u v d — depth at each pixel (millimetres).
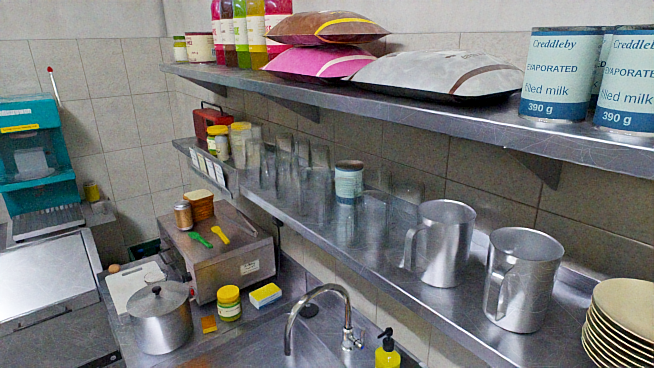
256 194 1088
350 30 759
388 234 859
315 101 749
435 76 554
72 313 1688
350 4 962
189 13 1843
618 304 506
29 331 1604
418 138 880
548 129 419
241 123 1497
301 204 1019
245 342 1312
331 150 1162
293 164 1335
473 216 668
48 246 1715
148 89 2205
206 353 1227
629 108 382
